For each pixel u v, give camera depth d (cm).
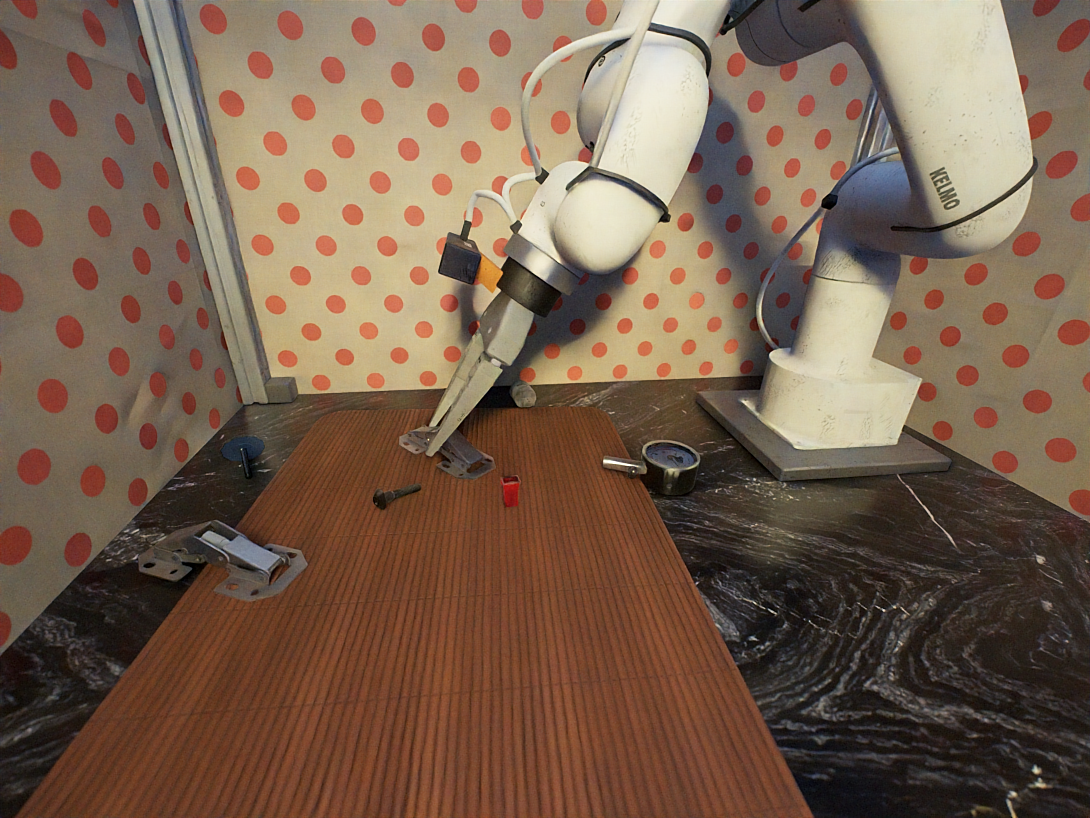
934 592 33.9
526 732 23.9
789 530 39.9
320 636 28.6
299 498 41.2
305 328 59.1
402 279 58.7
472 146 53.7
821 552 37.5
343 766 22.2
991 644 30.0
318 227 54.5
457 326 62.5
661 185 35.5
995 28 28.5
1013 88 30.3
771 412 53.8
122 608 30.5
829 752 23.8
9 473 28.3
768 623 31.0
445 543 36.5
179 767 21.9
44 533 30.5
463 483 44.1
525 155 55.1
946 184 33.0
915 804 21.8
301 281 56.7
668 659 27.9
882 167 42.3
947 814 21.5
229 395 55.6
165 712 24.2
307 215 53.7
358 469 45.7
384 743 23.2
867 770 23.1
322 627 29.2
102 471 35.6
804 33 33.7
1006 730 25.0
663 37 34.5
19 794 21.0
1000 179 32.5
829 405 49.0
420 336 62.2
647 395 65.8
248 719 24.0
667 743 23.6
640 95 32.6
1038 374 45.3
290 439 51.4
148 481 40.8
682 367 71.5
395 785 21.6
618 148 33.4
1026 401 46.4
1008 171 32.3
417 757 22.7
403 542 36.5
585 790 21.6
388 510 40.0
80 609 30.3
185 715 24.1
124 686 25.4
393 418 56.0
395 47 48.6
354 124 50.8
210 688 25.4
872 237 42.7
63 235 33.1
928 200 34.4
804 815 21.0
